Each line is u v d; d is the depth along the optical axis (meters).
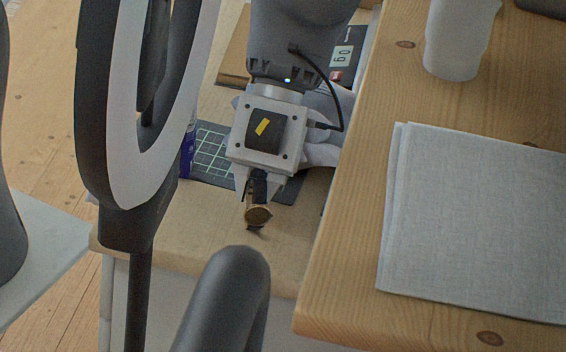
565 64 1.037
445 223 0.839
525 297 0.782
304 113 1.446
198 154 1.624
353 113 0.952
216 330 0.457
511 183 0.882
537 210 0.858
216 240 1.488
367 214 0.849
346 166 0.893
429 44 0.997
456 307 0.776
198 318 0.463
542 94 0.994
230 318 0.464
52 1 3.719
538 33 1.078
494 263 0.808
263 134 1.433
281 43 1.433
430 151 0.907
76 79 0.769
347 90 1.611
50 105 3.265
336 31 1.449
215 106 1.722
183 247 1.473
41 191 2.966
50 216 1.762
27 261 1.681
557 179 0.890
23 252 1.674
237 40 1.834
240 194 1.483
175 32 1.008
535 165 0.901
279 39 1.434
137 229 0.958
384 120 0.945
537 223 0.846
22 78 3.363
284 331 1.512
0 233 1.616
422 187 0.869
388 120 0.946
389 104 0.964
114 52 0.751
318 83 1.463
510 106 0.975
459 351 0.747
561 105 0.982
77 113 0.782
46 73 3.391
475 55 0.984
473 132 0.941
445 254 0.812
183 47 1.002
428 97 0.977
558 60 1.042
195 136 1.568
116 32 0.746
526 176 0.891
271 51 1.438
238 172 1.477
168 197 1.015
